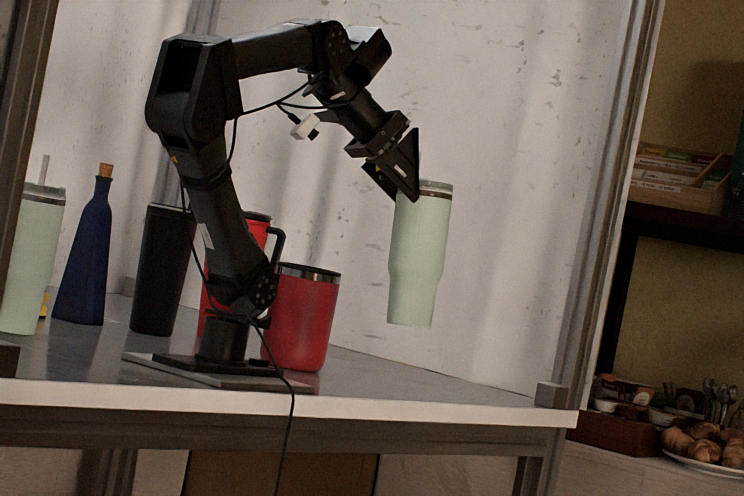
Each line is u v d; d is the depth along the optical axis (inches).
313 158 131.62
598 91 116.59
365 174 128.24
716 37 159.69
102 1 131.12
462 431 105.79
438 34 125.20
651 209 143.32
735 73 158.15
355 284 127.60
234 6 137.78
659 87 162.74
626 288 160.19
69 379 81.69
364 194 128.09
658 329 160.20
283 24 94.46
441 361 122.48
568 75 118.42
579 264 113.94
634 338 161.61
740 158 149.61
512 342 118.89
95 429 83.84
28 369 82.41
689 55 161.18
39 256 95.53
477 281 121.08
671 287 159.84
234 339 93.30
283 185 132.58
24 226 95.19
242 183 135.23
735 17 158.73
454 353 121.67
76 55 130.48
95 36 131.14
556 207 118.13
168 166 137.59
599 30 117.49
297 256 131.77
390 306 98.75
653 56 114.77
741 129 149.83
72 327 105.10
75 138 131.24
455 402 104.63
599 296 114.28
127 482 137.17
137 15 134.39
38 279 95.69
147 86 135.74
